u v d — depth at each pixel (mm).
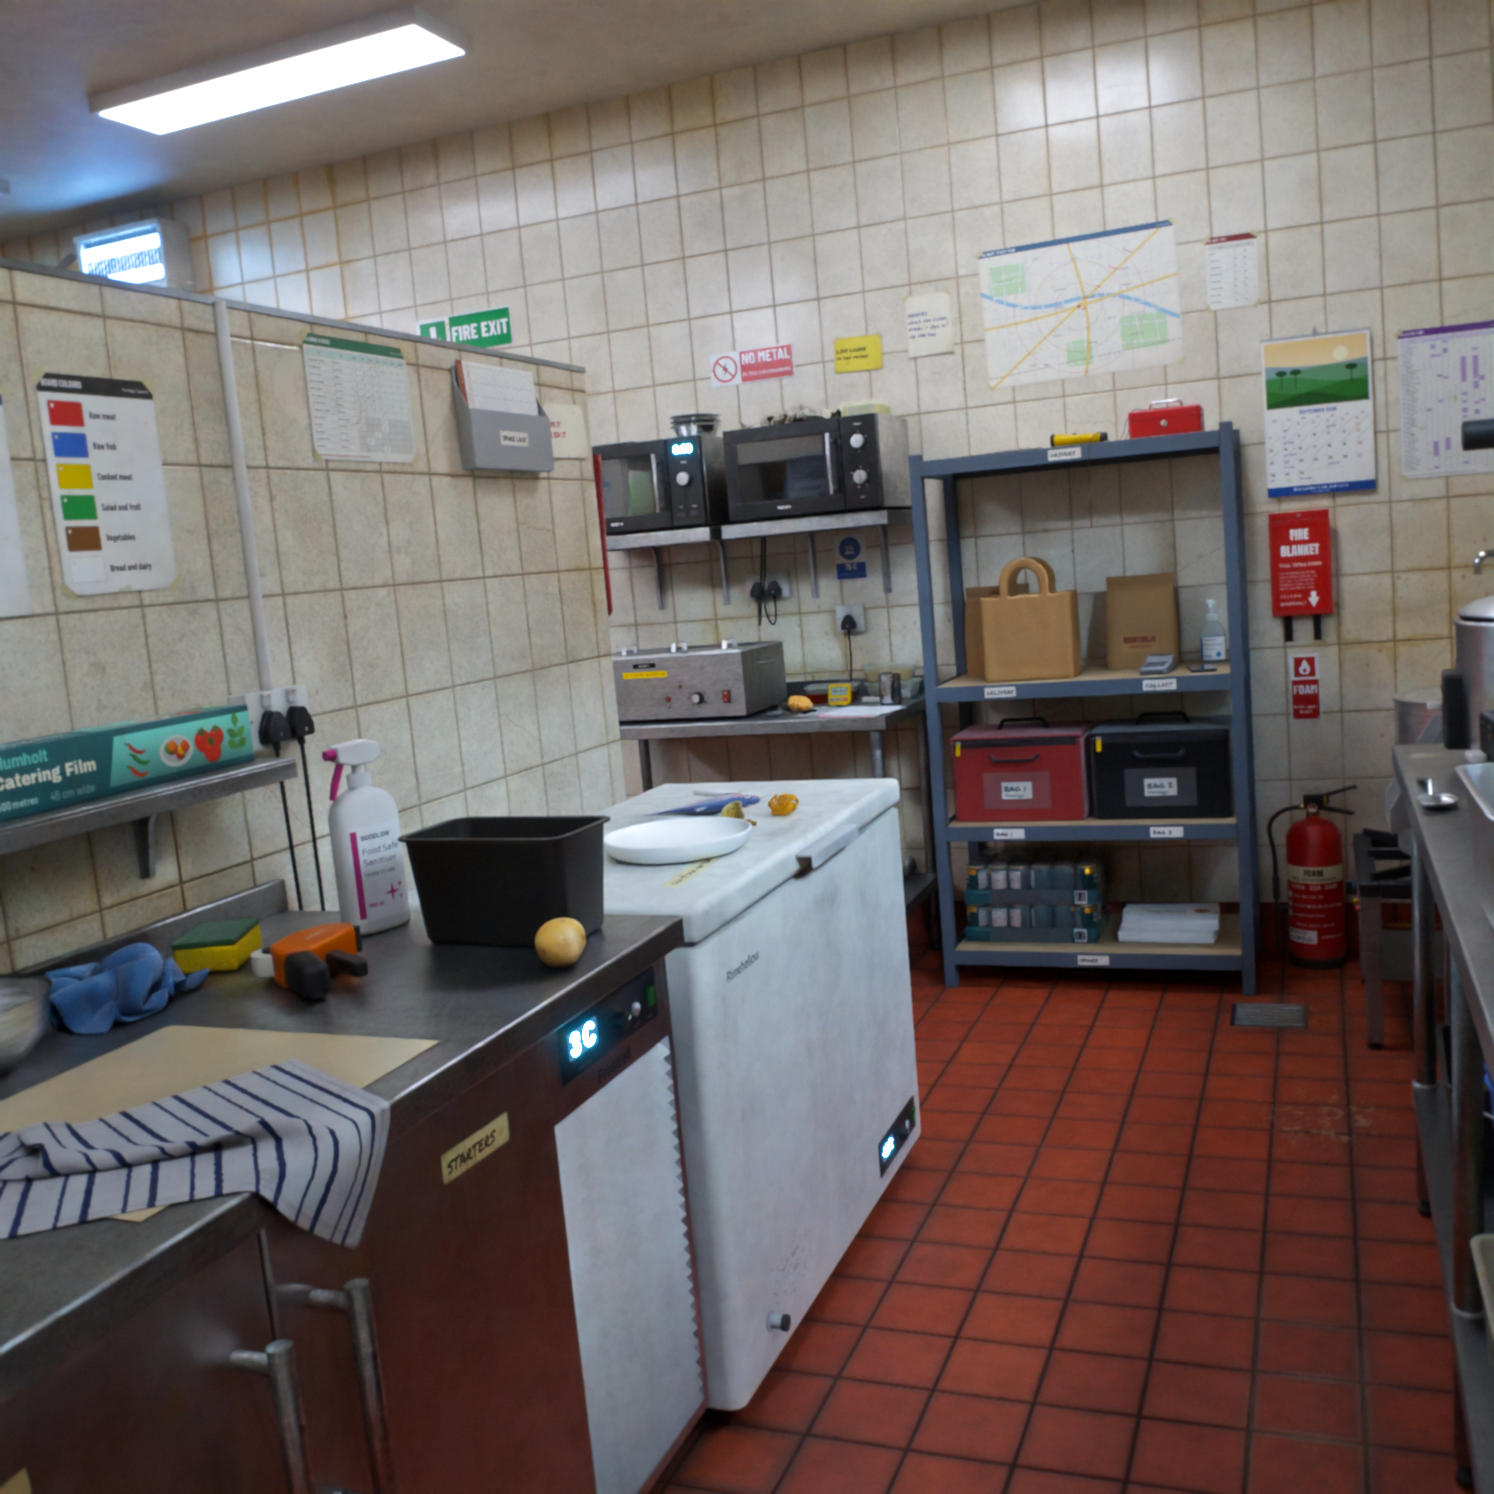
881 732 4182
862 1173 2763
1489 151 3885
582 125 4850
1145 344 4296
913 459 4151
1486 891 1449
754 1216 2244
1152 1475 2017
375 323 5266
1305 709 4288
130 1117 1361
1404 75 3932
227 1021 1661
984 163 4387
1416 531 4104
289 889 2303
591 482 3316
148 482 2043
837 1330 2482
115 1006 1674
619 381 4946
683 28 4229
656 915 2093
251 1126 1261
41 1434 993
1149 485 4357
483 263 5067
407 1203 1406
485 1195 1536
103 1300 1026
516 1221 1592
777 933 2377
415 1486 1399
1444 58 3889
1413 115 3940
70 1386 1018
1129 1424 2139
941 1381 2300
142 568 2028
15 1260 1075
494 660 2901
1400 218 3993
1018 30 4289
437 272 5140
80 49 3939
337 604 2439
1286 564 4205
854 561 4735
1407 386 4052
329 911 2202
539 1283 1633
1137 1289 2525
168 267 5406
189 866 2099
